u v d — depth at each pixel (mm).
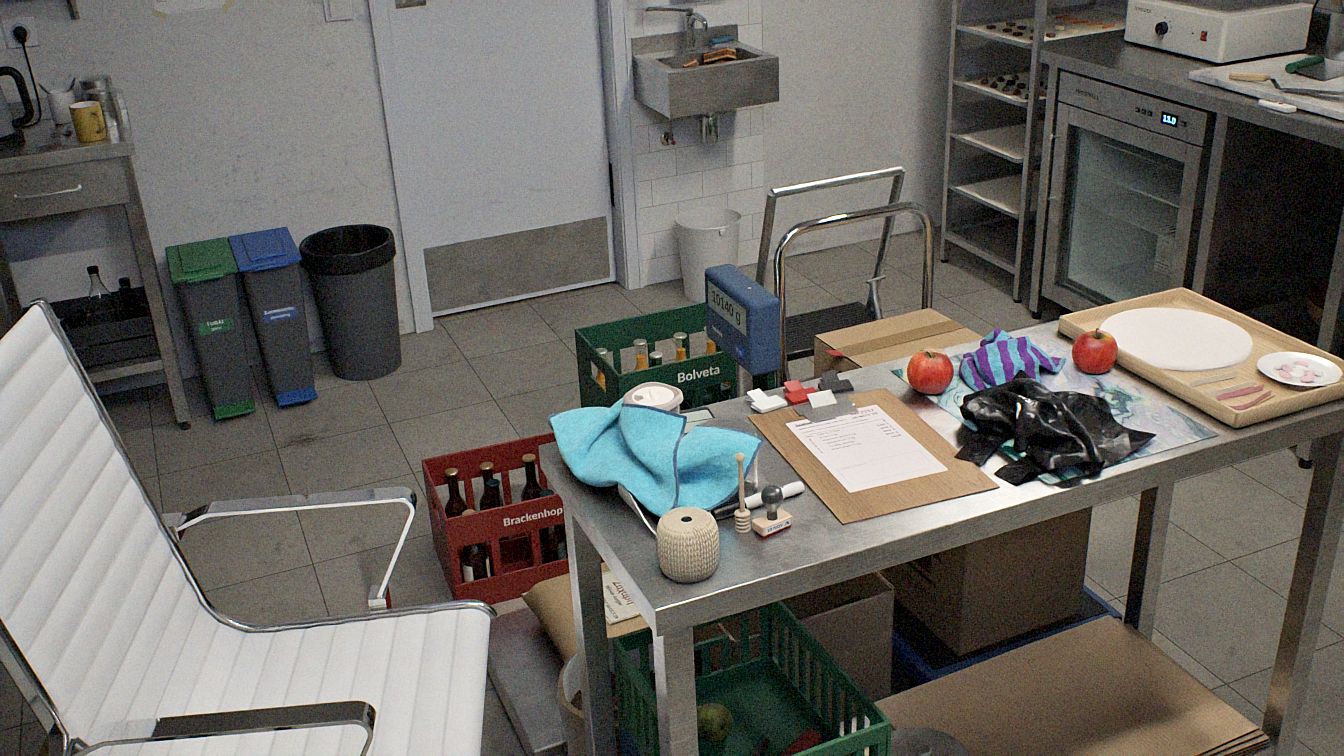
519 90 4345
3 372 1790
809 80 4680
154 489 3561
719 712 1987
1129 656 2356
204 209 4020
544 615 2681
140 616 1982
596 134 4516
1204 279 3544
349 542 3269
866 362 2610
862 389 1970
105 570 1921
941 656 2490
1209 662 2692
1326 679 2627
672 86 4130
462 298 4559
